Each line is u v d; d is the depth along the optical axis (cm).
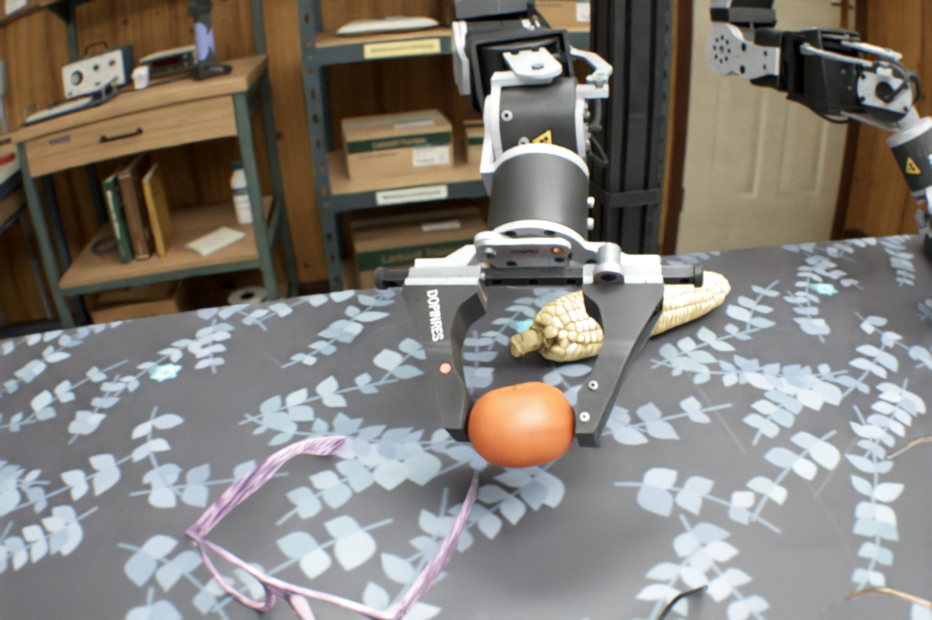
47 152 127.5
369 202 158.5
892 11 188.3
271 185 194.3
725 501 34.9
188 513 35.0
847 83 52.1
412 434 41.2
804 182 229.3
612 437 40.2
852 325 50.5
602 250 32.5
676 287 48.6
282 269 209.0
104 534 33.0
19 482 36.0
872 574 28.7
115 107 126.4
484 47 42.2
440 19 169.8
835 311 52.6
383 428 41.7
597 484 36.8
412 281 35.4
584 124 37.9
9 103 158.7
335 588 30.8
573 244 34.4
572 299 46.1
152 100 127.9
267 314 55.0
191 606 29.3
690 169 218.0
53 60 157.2
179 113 131.7
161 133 132.9
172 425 42.1
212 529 34.0
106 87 133.4
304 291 212.8
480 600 30.2
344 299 56.8
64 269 171.4
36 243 184.7
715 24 65.3
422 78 186.9
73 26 148.2
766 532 32.5
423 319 34.2
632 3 59.4
